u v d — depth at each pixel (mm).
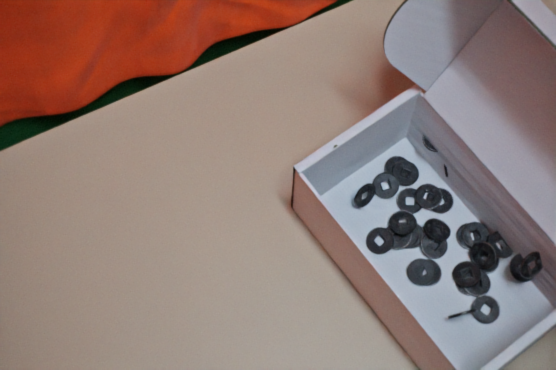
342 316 882
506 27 801
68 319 876
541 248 838
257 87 981
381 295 831
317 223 876
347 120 967
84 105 967
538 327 778
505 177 829
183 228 915
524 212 826
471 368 861
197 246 908
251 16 981
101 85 959
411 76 841
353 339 873
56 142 950
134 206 923
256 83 983
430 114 876
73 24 844
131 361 861
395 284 892
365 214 921
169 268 898
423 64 833
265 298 887
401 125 915
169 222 917
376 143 909
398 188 924
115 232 912
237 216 921
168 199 927
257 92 978
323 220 853
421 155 949
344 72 990
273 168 943
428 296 888
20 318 875
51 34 839
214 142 954
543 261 849
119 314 879
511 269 878
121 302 883
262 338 872
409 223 907
